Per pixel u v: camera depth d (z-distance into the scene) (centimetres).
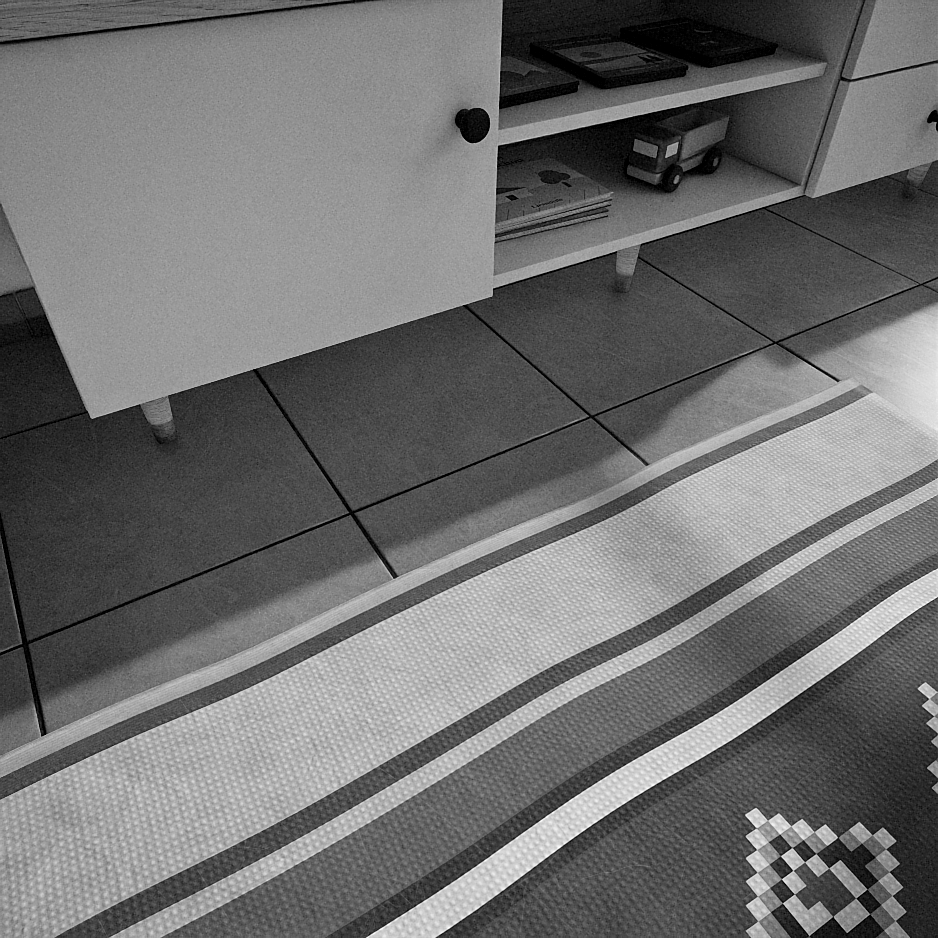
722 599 74.5
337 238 79.7
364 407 97.2
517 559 77.8
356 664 68.6
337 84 70.4
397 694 66.5
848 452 90.5
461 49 74.6
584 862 56.5
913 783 61.1
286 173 72.8
